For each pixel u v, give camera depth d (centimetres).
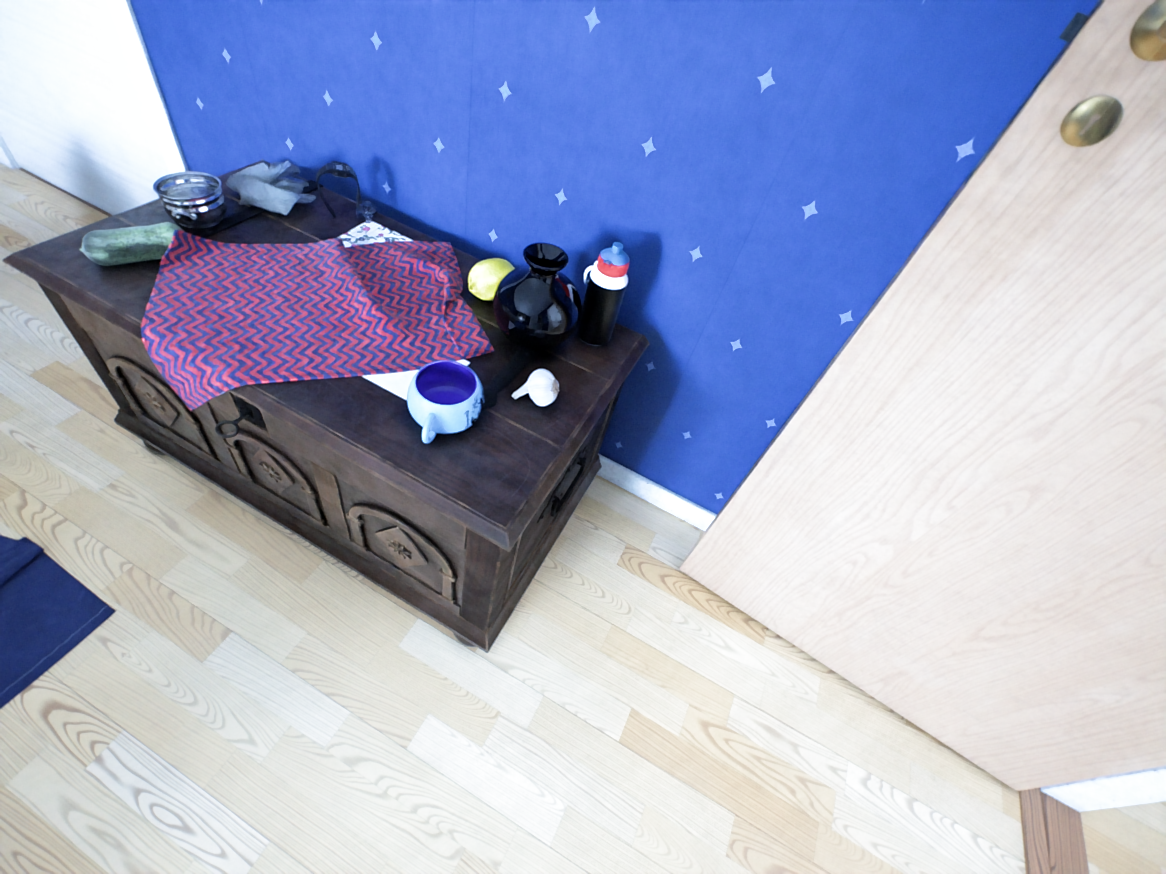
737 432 112.7
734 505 104.2
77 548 107.3
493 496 72.6
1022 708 94.3
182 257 91.3
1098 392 61.7
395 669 103.1
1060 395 64.0
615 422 127.5
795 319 91.6
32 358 134.6
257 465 97.1
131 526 111.9
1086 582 75.2
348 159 114.4
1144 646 76.0
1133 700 81.7
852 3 64.1
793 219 81.9
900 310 68.2
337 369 81.9
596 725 102.8
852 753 107.6
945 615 91.8
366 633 106.4
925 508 82.2
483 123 95.2
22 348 136.0
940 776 107.7
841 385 78.2
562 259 83.5
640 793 96.9
